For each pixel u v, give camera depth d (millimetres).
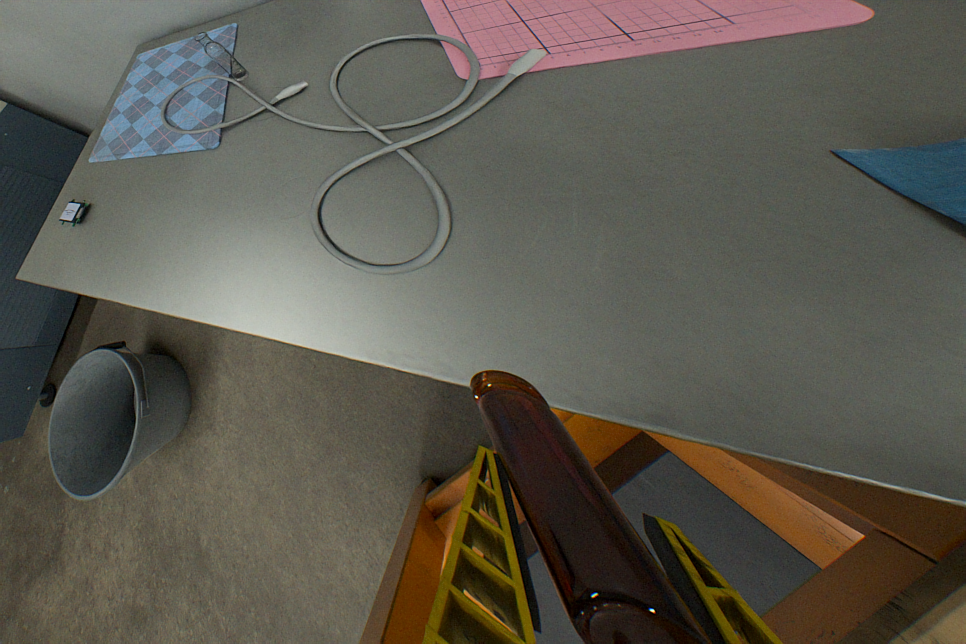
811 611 144
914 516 146
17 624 745
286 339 247
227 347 912
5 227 1038
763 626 60
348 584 575
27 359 989
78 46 852
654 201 203
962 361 132
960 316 138
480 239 231
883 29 204
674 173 206
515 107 278
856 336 145
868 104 187
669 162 211
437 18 382
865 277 153
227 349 909
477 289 215
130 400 928
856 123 185
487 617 61
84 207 460
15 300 1011
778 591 327
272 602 600
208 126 451
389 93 348
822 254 163
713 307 168
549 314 193
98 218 440
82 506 831
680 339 166
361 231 272
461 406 645
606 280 191
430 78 337
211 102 484
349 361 769
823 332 150
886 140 176
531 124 264
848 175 175
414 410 671
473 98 301
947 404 128
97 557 755
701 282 175
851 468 129
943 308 140
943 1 200
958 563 127
